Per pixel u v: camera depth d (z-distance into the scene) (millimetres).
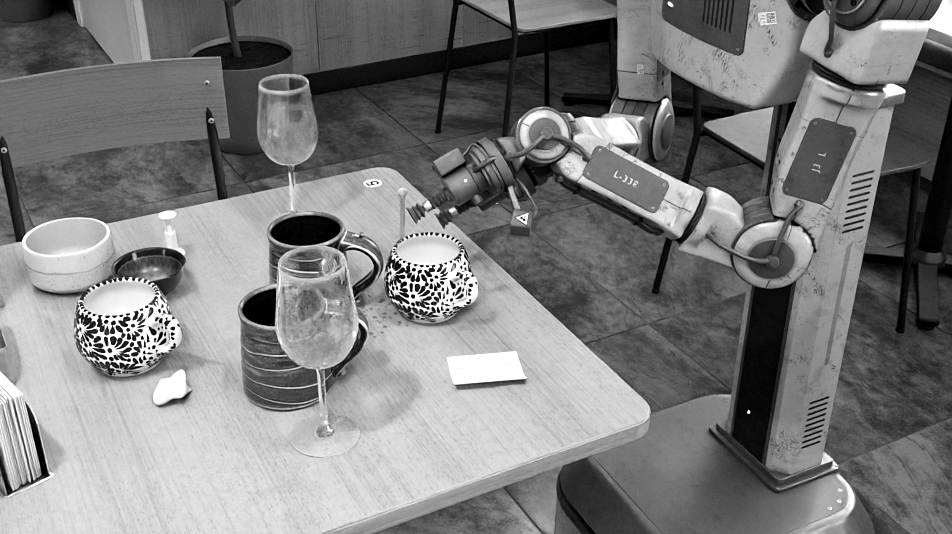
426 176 3418
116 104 1950
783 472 1823
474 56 4236
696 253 1379
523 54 4341
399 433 1160
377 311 1362
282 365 1162
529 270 2934
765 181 1678
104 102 1941
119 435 1155
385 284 1332
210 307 1367
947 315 2763
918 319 2693
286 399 1181
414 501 1074
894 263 2929
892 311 2776
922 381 2525
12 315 1348
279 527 1040
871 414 2419
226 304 1373
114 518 1050
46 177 3388
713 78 1416
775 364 1753
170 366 1260
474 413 1190
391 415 1186
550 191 3336
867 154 1556
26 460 1079
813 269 1638
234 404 1201
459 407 1199
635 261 2980
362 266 1455
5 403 1039
